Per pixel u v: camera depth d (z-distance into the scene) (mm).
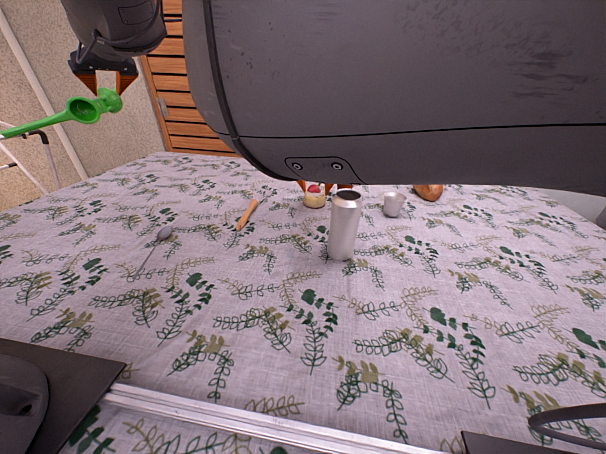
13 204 1311
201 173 1012
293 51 86
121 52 400
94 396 293
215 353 369
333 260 565
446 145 80
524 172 80
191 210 743
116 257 547
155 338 386
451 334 411
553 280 534
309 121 95
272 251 586
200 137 1444
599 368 371
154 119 1385
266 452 275
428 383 344
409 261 572
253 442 282
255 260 555
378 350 383
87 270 509
